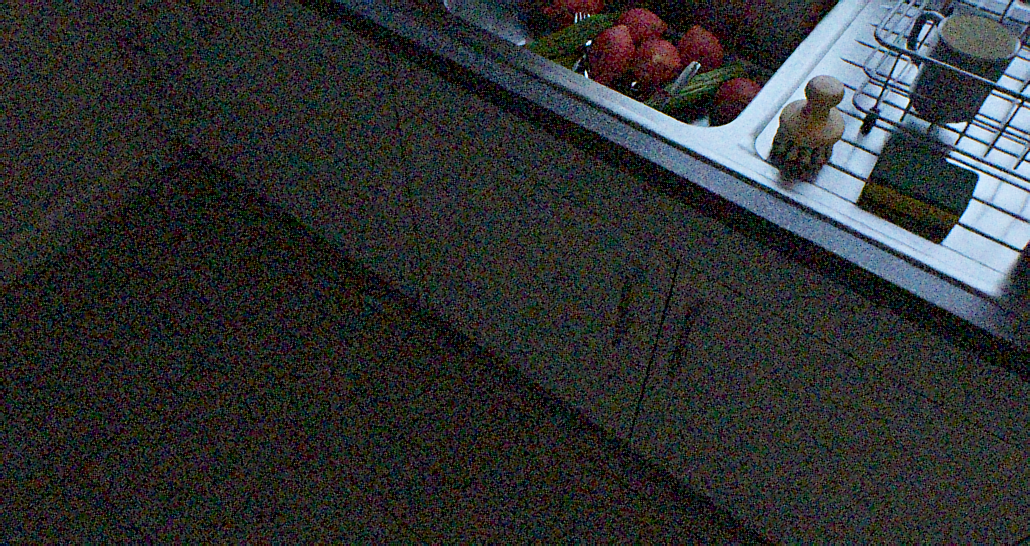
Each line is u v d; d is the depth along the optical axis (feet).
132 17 5.377
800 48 3.162
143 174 6.700
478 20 3.729
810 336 3.055
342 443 5.306
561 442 5.295
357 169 4.667
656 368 3.955
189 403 5.504
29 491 5.119
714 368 3.623
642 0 4.161
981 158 2.678
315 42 4.013
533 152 3.429
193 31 4.884
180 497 5.085
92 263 6.285
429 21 3.294
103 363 5.711
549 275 4.033
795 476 3.782
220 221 6.547
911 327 2.693
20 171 5.830
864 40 3.223
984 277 2.449
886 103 2.981
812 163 2.792
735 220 2.710
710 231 3.029
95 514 5.021
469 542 4.888
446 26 3.270
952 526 3.261
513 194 3.752
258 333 5.858
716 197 2.696
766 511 4.192
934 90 2.713
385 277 5.509
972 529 3.191
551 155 3.360
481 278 4.555
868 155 2.814
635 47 3.904
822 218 2.612
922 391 2.860
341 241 5.601
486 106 3.430
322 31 3.899
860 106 2.847
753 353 3.359
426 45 3.213
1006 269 2.493
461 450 5.267
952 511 3.198
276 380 5.610
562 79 3.056
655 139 2.858
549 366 4.742
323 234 5.741
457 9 3.563
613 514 4.988
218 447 5.297
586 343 4.254
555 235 3.750
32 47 5.449
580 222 3.547
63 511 5.035
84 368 5.687
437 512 5.007
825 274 2.605
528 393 5.526
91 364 5.707
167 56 5.431
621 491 5.081
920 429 3.000
